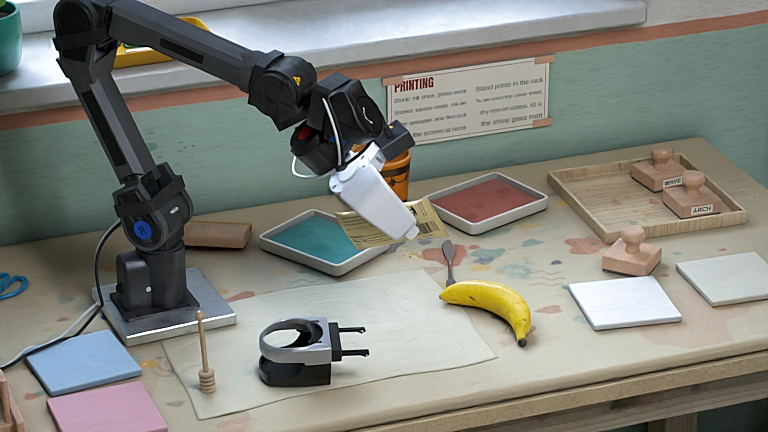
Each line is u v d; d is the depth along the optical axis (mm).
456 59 3119
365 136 2535
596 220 2994
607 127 3259
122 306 2766
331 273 2881
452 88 3132
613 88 3233
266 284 2867
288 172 3101
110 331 2730
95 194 3009
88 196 3006
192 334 2740
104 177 3003
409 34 3051
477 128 3175
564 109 3219
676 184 3121
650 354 2685
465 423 2605
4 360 2683
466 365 2661
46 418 2554
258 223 3039
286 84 2536
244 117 3039
